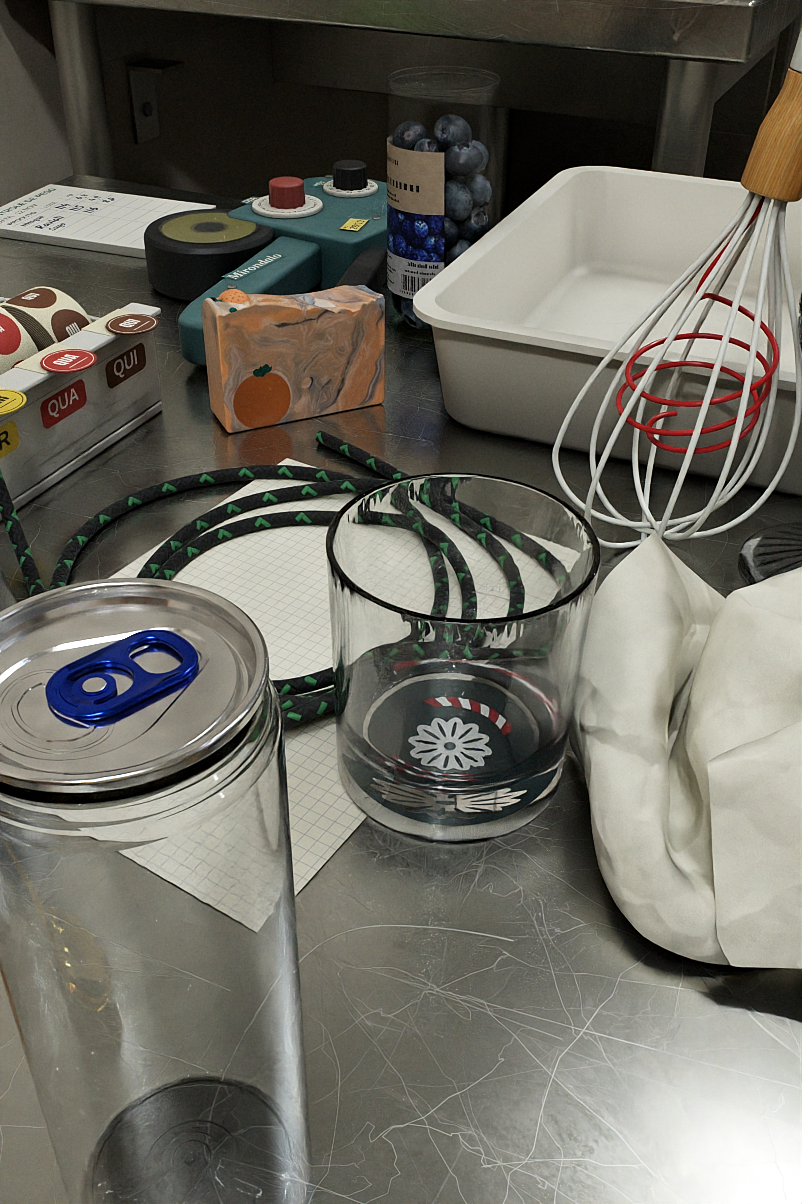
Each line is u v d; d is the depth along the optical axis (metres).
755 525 0.539
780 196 0.429
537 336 0.550
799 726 0.332
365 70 1.241
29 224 0.856
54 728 0.191
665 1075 0.313
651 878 0.340
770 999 0.333
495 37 0.830
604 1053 0.319
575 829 0.385
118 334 0.568
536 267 0.722
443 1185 0.289
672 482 0.571
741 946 0.329
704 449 0.470
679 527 0.526
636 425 0.473
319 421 0.621
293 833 0.382
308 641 0.465
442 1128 0.301
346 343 0.609
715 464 0.563
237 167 1.395
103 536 0.528
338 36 1.234
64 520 0.538
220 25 1.198
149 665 0.205
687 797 0.375
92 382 0.569
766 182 0.428
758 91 1.094
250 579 0.500
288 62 1.273
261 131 1.423
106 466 0.580
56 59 1.026
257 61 1.378
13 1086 0.309
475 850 0.377
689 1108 0.306
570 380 0.566
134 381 0.599
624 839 0.347
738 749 0.332
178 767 0.181
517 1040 0.322
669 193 0.763
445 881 0.367
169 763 0.180
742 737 0.356
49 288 0.602
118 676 0.202
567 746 0.418
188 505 0.550
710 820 0.358
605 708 0.366
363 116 1.650
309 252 0.741
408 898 0.361
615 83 1.143
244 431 0.611
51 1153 0.295
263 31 1.373
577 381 0.564
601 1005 0.331
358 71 1.245
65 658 0.206
